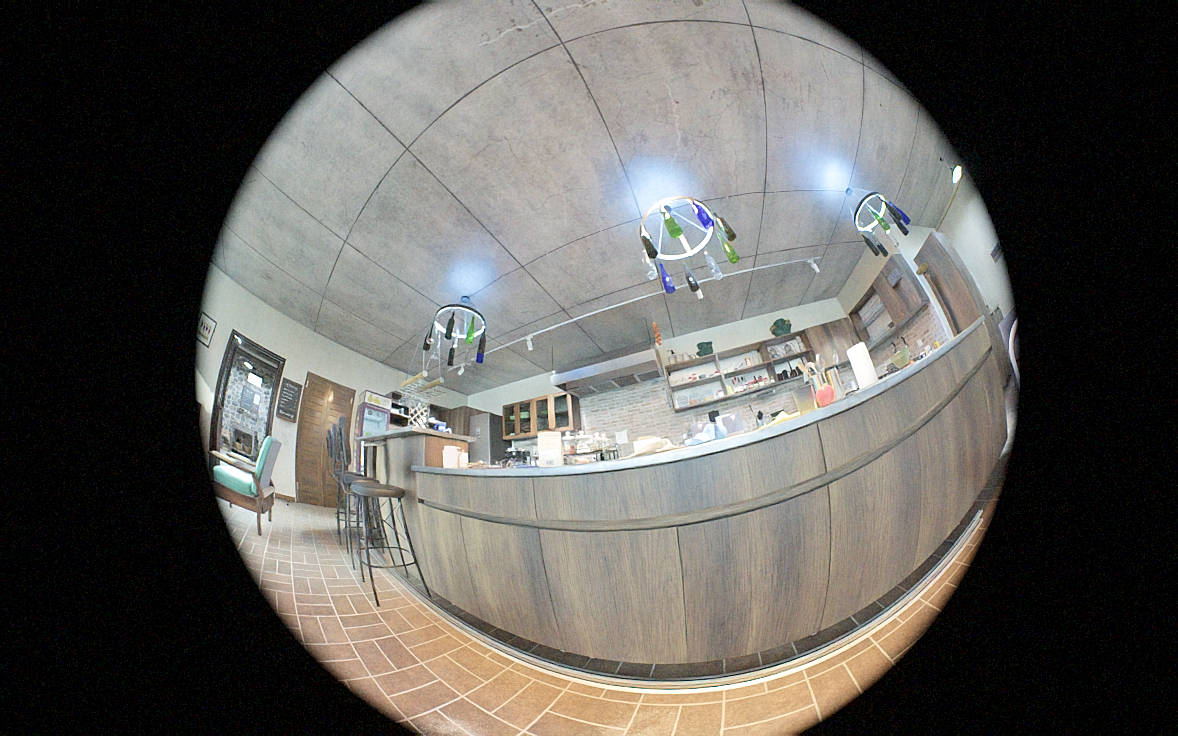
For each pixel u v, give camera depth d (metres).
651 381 3.696
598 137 1.090
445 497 0.861
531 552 0.647
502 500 0.754
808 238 1.880
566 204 1.598
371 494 0.744
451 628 0.490
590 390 3.920
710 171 1.343
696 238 2.042
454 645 0.372
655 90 0.744
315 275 1.103
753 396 3.177
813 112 0.529
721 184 1.449
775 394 3.051
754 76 0.462
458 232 1.584
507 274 2.201
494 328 3.032
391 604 0.451
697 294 2.643
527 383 4.768
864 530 0.295
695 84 0.659
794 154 0.994
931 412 0.274
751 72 0.438
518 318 2.928
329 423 1.914
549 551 0.631
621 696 0.227
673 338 3.971
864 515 0.316
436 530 0.822
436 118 0.624
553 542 0.639
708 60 0.449
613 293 2.753
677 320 3.470
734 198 1.568
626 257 2.241
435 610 0.589
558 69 0.563
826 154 0.848
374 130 0.419
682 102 0.813
